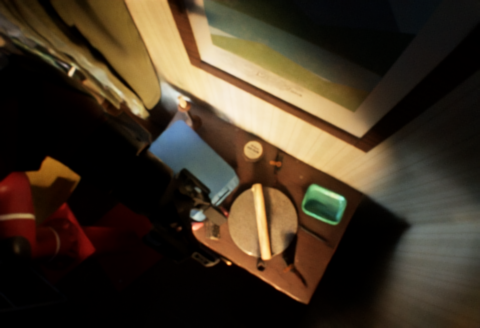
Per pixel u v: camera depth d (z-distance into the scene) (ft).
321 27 1.162
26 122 0.807
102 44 1.841
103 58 1.966
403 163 1.902
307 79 1.572
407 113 1.303
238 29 1.484
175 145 2.736
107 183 1.025
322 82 1.521
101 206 5.720
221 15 1.446
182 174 1.363
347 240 4.876
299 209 2.906
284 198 2.898
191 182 1.383
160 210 1.112
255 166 3.032
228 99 2.584
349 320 3.185
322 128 1.945
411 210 2.606
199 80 2.539
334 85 1.486
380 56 1.125
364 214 3.669
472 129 1.222
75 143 0.946
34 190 3.587
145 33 2.214
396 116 1.374
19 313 5.303
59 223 3.471
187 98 3.222
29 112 0.817
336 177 2.944
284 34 1.330
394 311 2.445
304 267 2.777
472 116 1.153
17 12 1.356
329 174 2.978
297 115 1.970
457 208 2.019
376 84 1.295
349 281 3.835
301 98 1.796
